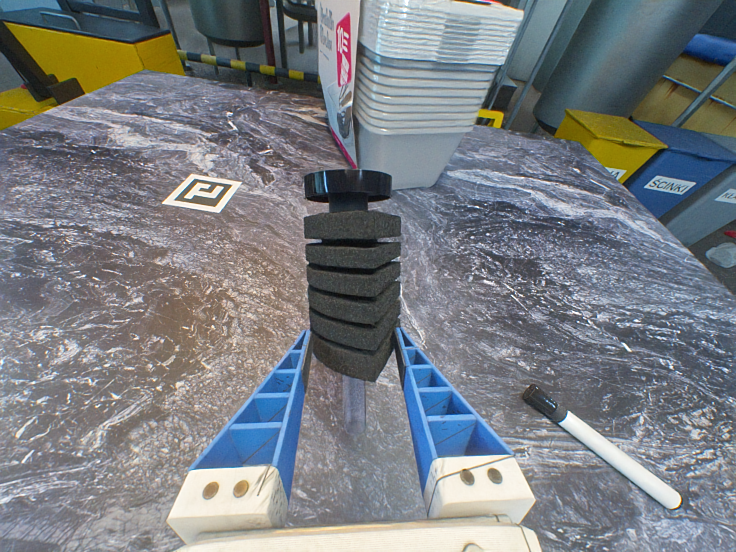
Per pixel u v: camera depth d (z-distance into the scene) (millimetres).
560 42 3976
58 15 1109
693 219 1728
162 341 278
